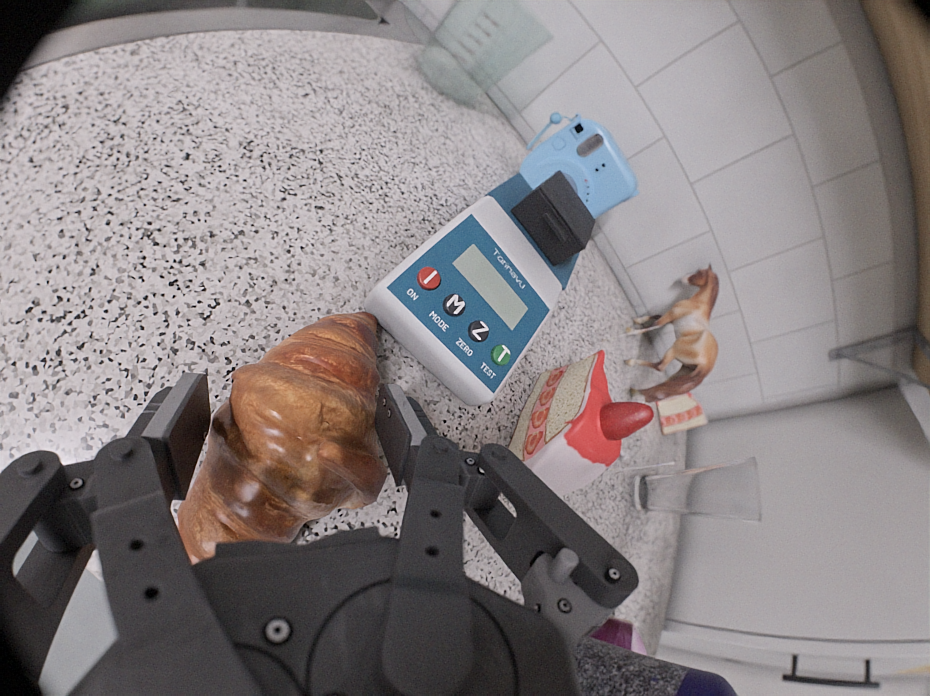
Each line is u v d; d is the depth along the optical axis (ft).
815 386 1.322
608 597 0.179
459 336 0.539
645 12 0.683
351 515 0.432
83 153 0.208
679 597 1.222
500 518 0.296
